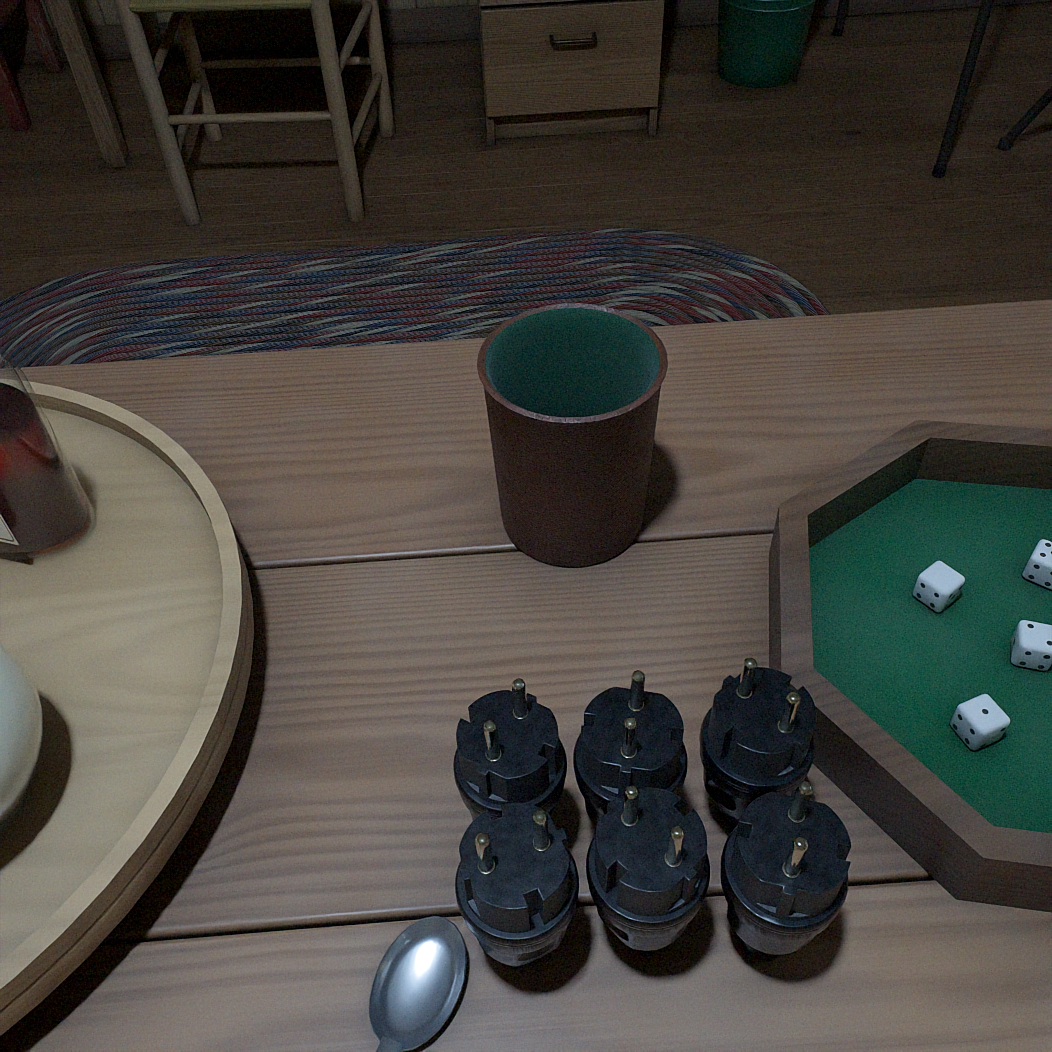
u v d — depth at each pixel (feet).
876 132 7.705
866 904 1.289
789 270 6.528
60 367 2.082
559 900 1.076
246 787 1.427
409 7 8.880
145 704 1.380
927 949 1.250
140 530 1.599
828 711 1.343
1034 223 6.795
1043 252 6.566
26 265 6.839
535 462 1.505
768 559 1.678
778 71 8.171
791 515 1.581
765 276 6.455
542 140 7.797
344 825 1.384
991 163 7.338
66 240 7.036
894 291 6.335
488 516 1.763
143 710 1.374
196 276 6.657
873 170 7.331
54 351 6.159
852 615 1.566
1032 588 1.590
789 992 1.221
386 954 1.239
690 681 1.522
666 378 1.999
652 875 1.057
